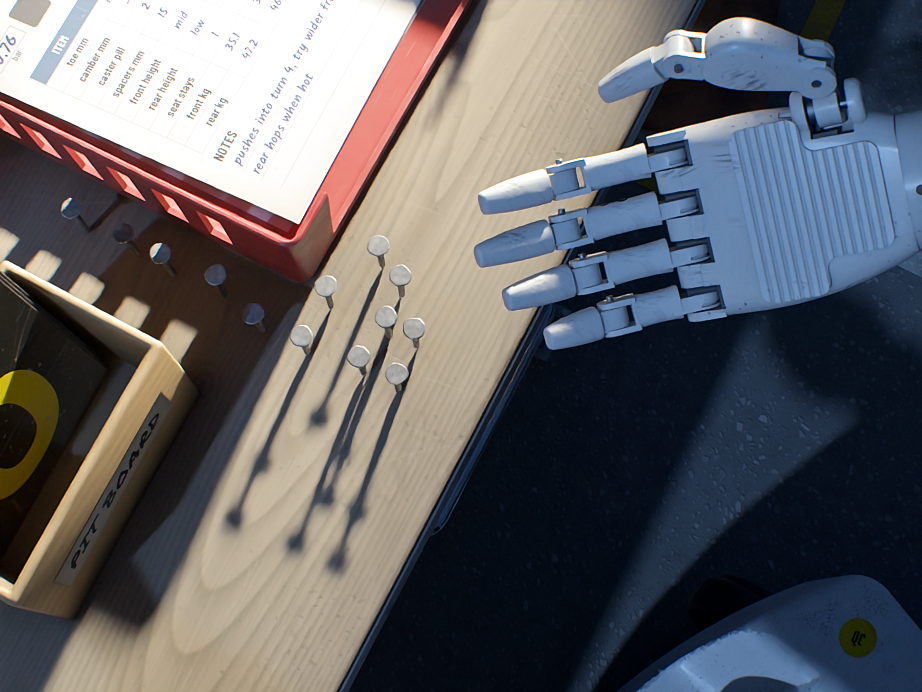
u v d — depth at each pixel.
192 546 0.593
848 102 0.489
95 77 0.646
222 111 0.640
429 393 0.611
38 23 0.654
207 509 0.597
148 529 0.595
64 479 0.595
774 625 0.979
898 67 1.512
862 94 0.494
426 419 0.608
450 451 0.604
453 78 0.652
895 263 0.507
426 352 0.616
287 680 0.577
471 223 0.632
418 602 1.354
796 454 1.394
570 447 1.396
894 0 1.536
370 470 0.602
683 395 1.411
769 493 1.383
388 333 0.605
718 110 1.481
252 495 0.599
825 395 1.410
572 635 1.345
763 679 0.990
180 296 0.623
